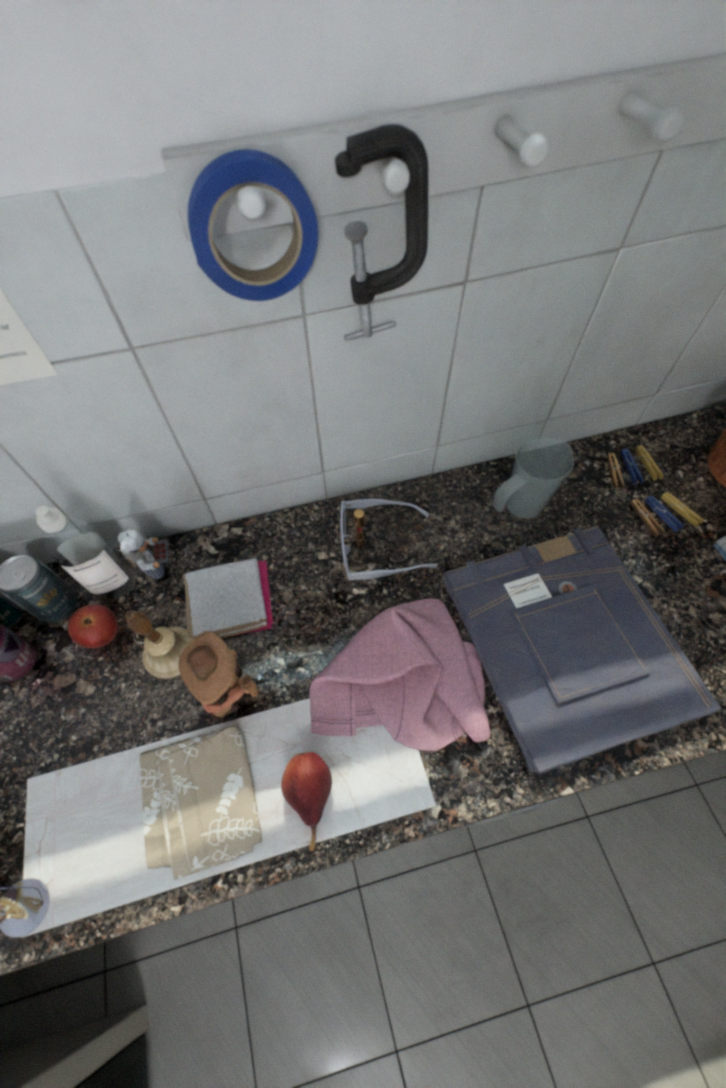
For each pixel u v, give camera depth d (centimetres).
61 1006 136.1
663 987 134.5
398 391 79.2
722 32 51.4
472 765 74.4
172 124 46.3
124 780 74.7
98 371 63.8
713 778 156.3
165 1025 133.6
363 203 53.5
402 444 90.0
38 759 76.7
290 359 69.3
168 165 46.8
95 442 72.8
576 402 92.8
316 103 47.7
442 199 57.2
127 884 68.8
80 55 41.4
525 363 81.3
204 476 84.0
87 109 44.2
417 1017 132.8
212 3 40.9
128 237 52.5
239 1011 134.4
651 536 91.2
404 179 45.7
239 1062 130.0
